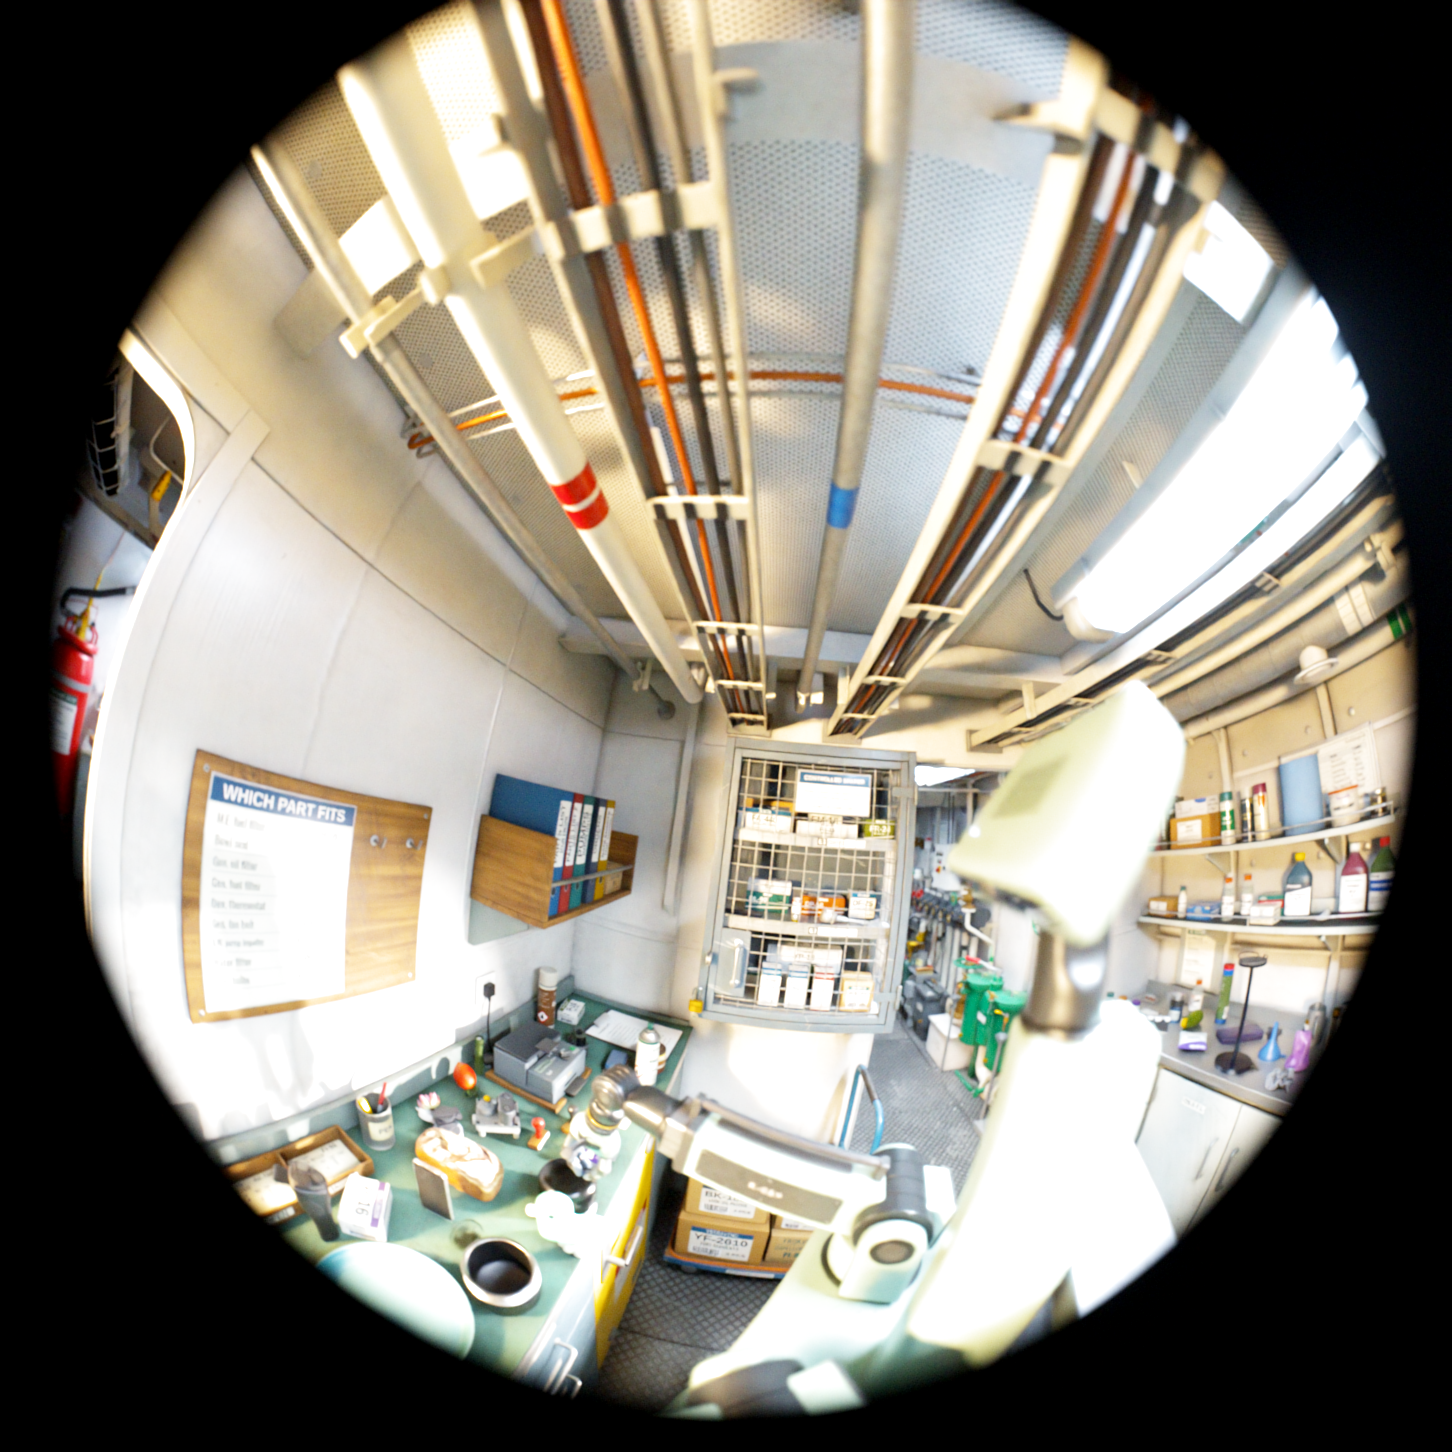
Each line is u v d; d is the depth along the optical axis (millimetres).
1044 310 167
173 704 144
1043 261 129
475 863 786
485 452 599
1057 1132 91
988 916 2383
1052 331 273
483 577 808
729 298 221
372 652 515
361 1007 376
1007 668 1028
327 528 386
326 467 352
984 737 1275
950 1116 1214
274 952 235
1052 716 983
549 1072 616
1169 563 303
